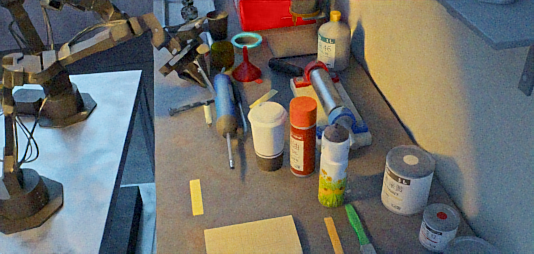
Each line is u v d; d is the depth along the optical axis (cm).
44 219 132.9
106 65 348.4
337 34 159.7
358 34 174.7
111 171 148.8
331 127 108.4
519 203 96.2
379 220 114.8
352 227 113.4
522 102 91.0
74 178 146.9
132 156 268.2
